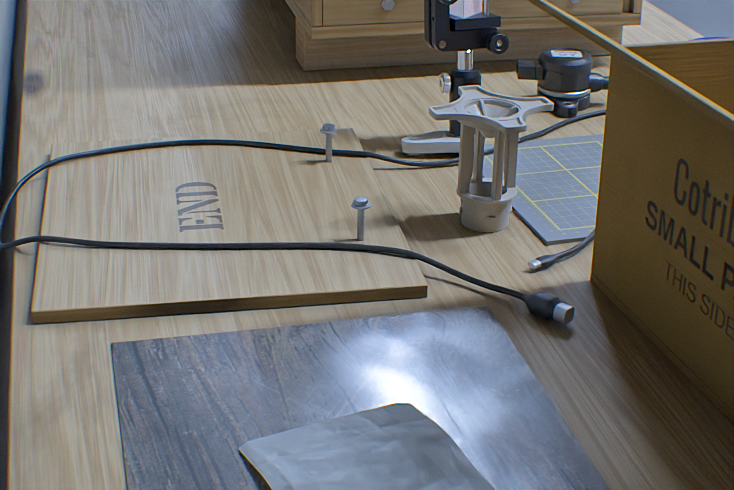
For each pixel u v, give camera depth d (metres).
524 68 1.106
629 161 0.748
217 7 1.405
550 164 0.988
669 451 0.645
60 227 0.857
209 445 0.643
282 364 0.716
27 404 0.675
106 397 0.683
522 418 0.670
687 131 0.680
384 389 0.694
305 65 1.195
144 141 1.004
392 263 0.815
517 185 0.949
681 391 0.697
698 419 0.672
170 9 1.396
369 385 0.697
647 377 0.710
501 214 0.878
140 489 0.607
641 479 0.623
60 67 1.205
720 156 0.651
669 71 0.767
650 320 0.745
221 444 0.644
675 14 4.875
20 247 0.848
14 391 0.686
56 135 1.040
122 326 0.754
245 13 1.383
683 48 0.763
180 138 1.011
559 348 0.739
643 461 0.637
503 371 0.713
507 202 0.877
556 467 0.630
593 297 0.797
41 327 0.751
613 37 1.255
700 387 0.696
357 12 1.145
